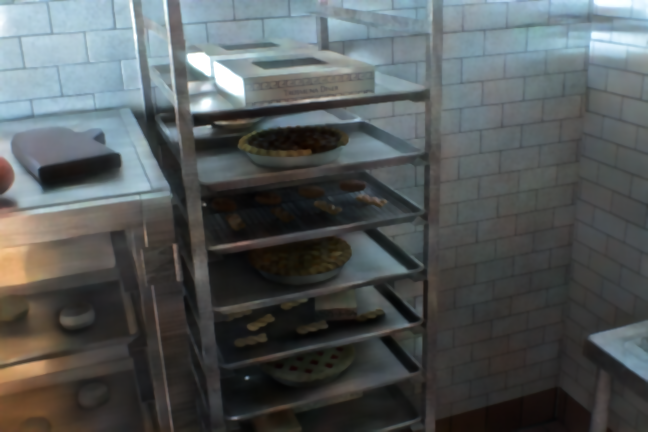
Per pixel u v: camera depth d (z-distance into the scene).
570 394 2.682
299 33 1.951
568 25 2.241
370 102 1.346
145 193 1.171
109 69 1.811
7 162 1.154
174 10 1.156
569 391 2.685
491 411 2.665
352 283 1.443
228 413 1.489
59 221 1.108
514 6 2.152
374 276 1.520
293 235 1.362
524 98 2.270
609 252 2.356
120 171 1.278
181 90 1.201
